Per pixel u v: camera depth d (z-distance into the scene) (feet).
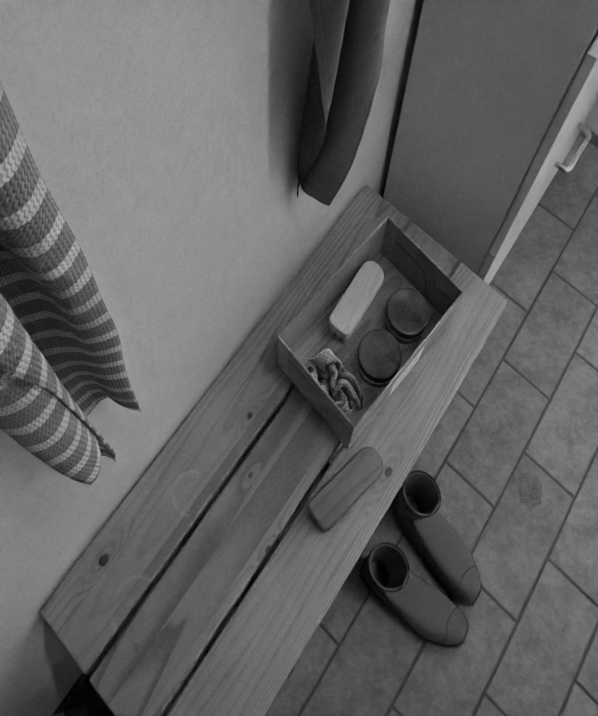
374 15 1.706
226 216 2.146
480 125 2.775
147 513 2.631
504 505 4.170
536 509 4.159
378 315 3.010
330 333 2.966
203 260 2.168
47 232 1.053
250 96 1.867
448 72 2.721
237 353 2.939
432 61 2.749
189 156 1.751
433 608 3.692
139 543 2.581
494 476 4.250
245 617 2.468
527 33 2.320
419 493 3.969
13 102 1.143
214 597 2.498
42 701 3.163
